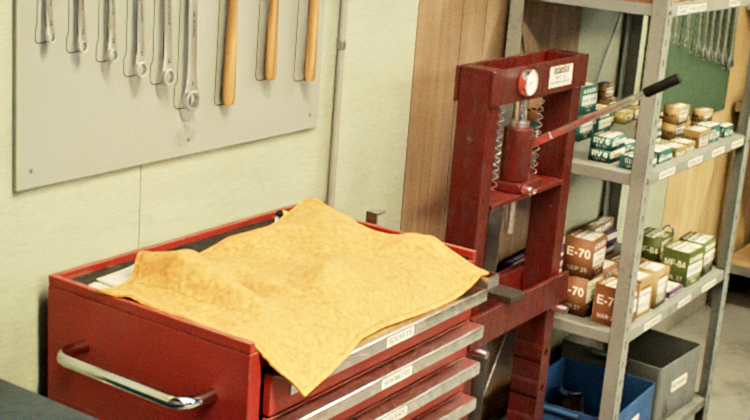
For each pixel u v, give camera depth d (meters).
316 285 2.158
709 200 5.104
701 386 4.113
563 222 3.237
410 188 3.136
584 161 3.340
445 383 2.348
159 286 2.102
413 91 3.054
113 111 2.216
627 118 3.890
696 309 5.260
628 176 3.241
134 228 2.341
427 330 2.320
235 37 2.405
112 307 2.065
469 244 2.865
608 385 3.373
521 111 2.983
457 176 2.852
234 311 2.021
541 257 3.247
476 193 2.832
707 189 5.054
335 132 2.775
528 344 3.314
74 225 2.212
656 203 4.604
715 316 4.045
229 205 2.560
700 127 3.655
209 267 2.094
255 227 2.538
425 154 3.162
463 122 2.818
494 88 2.760
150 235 2.382
